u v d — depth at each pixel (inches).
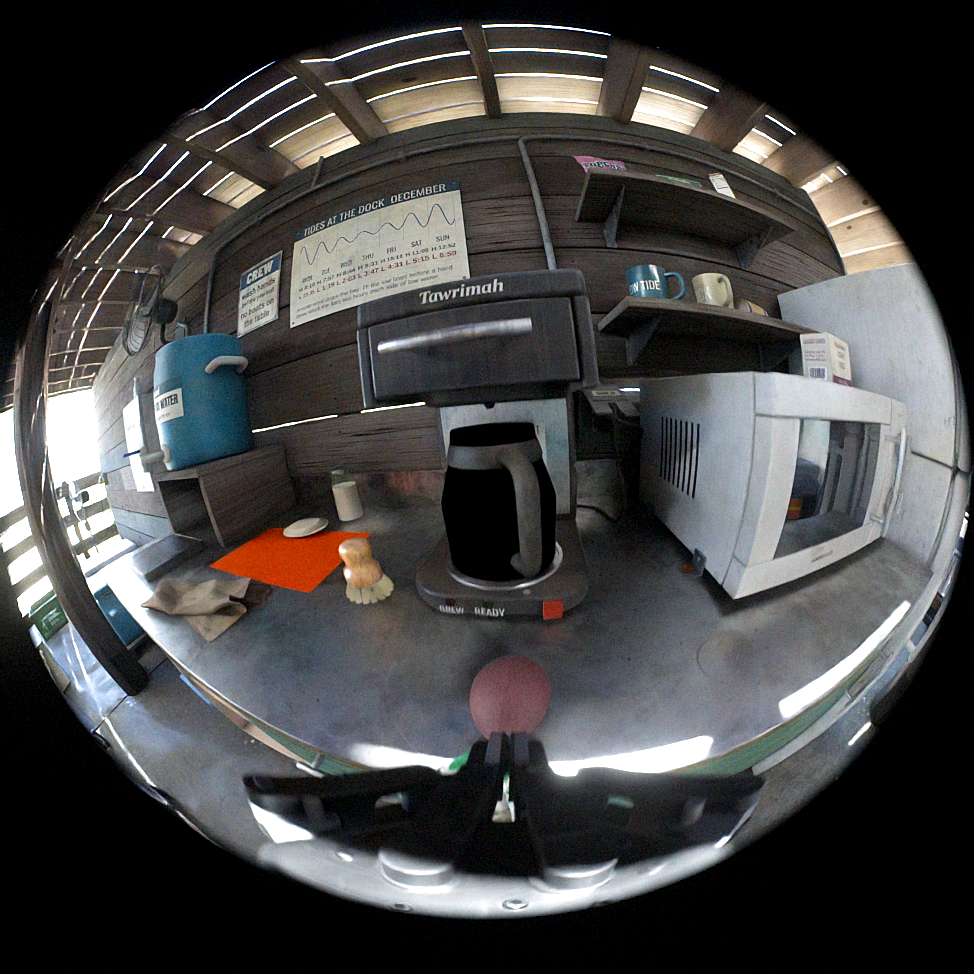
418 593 13.92
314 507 28.89
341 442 27.59
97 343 23.88
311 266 22.51
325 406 26.78
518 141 15.29
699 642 7.87
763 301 17.50
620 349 21.99
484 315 8.53
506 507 11.31
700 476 12.46
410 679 8.40
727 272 17.56
